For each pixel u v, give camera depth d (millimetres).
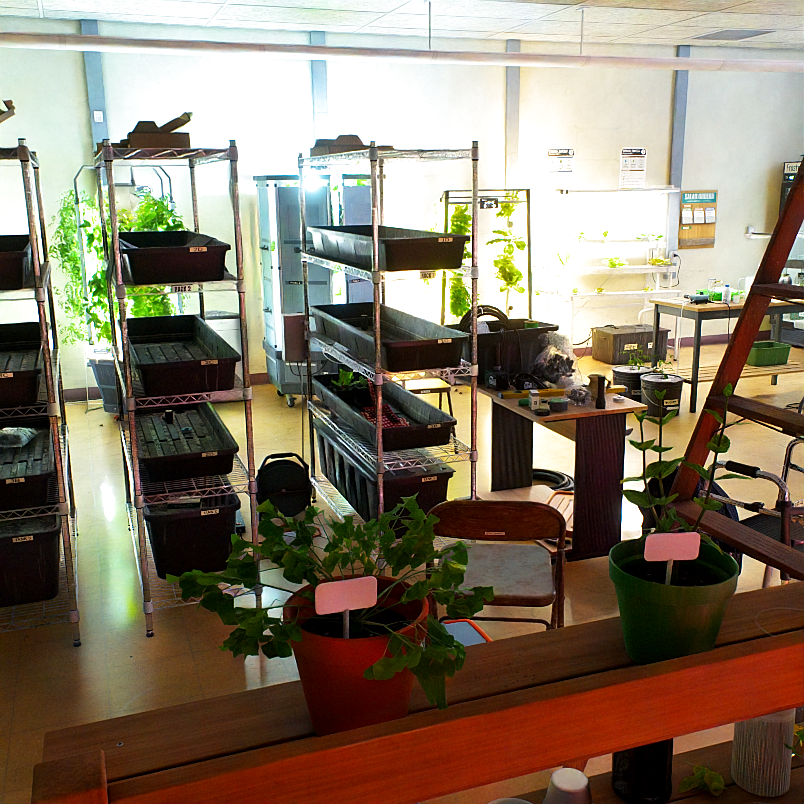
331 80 7614
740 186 9244
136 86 7114
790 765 1323
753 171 9258
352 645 703
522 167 8379
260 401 7335
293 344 4783
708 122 8952
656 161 8848
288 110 7547
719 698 754
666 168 8903
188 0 6201
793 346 9364
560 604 2863
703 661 745
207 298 7653
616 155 8685
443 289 7588
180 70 7198
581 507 3960
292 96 7534
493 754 686
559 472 5300
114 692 3148
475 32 7662
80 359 7411
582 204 8674
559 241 8676
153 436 4191
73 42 5508
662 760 1280
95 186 7168
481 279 8482
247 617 667
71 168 7082
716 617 838
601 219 8780
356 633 761
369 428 3931
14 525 4305
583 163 8583
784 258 2327
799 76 9196
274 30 7374
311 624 780
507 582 2973
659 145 8821
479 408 7001
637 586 832
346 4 6392
